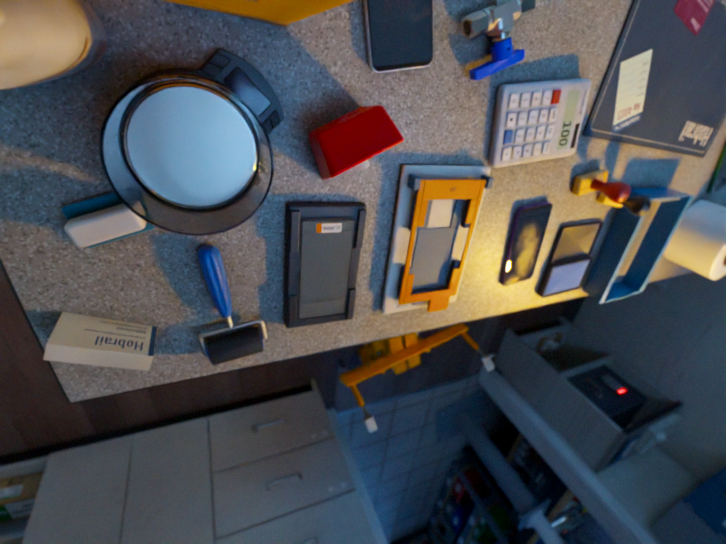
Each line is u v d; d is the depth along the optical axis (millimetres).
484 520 2846
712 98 592
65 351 313
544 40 408
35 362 1225
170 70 270
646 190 632
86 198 303
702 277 1790
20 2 159
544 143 465
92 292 345
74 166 288
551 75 437
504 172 487
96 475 1285
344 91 348
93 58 234
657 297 2005
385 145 319
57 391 1315
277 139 345
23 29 160
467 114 417
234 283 405
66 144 278
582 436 1944
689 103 572
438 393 2461
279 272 422
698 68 538
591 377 2110
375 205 430
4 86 188
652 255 718
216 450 1436
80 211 298
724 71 568
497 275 597
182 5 264
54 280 324
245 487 1323
